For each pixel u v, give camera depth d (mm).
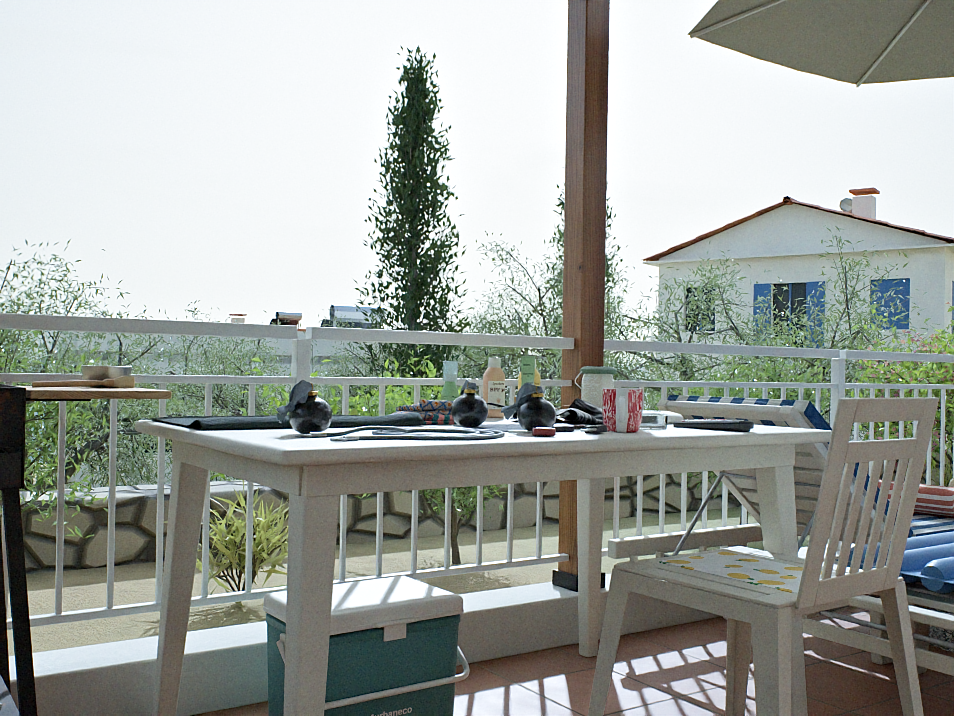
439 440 1679
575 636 2952
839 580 1761
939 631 2981
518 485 5208
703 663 2780
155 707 2111
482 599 2887
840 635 2297
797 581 1866
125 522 4056
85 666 2180
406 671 2090
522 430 1814
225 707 2336
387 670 2061
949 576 2239
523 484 5226
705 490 3403
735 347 3464
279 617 2091
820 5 3466
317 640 1538
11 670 2143
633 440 1856
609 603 2003
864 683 2625
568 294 3079
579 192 3041
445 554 2803
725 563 2032
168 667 2102
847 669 2748
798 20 3537
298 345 2522
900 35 3725
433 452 1595
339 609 2034
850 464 1699
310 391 1780
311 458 1470
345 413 2614
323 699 1540
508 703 2416
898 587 1914
